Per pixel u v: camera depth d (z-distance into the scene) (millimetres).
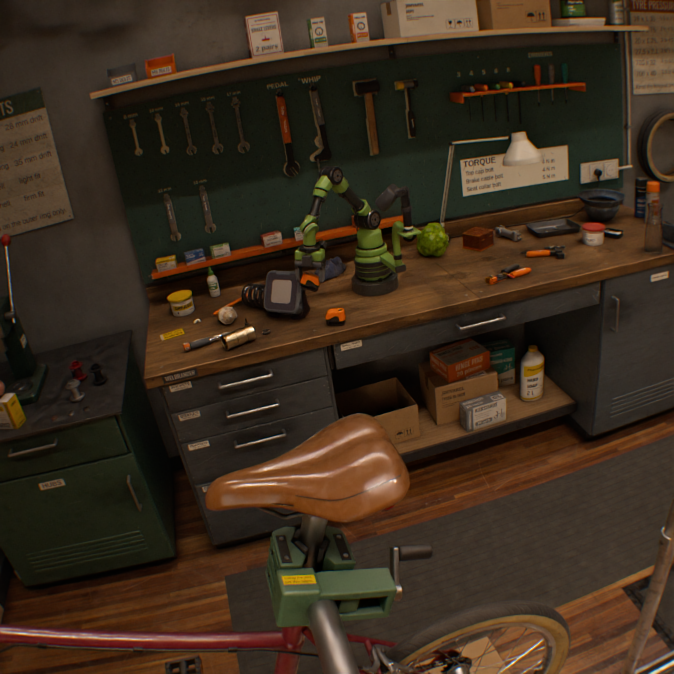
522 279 2268
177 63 2226
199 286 2616
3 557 2421
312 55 2338
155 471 2469
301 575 791
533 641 1865
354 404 2855
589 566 2096
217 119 2340
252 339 2108
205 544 2517
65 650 2049
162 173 2378
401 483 739
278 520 2410
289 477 768
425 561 2271
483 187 2741
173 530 2504
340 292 2391
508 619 1035
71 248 2432
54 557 2234
